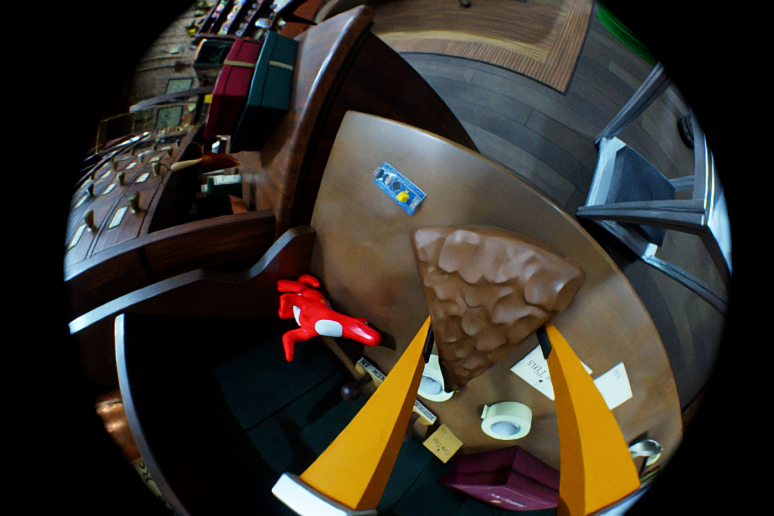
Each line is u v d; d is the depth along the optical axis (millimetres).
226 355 216
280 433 180
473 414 174
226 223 174
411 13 540
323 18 886
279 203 220
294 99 158
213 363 194
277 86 141
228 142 497
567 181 585
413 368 77
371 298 215
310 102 149
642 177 219
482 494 118
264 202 256
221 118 130
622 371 67
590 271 87
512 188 109
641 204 150
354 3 622
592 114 364
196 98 873
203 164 188
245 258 229
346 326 203
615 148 302
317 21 947
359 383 217
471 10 354
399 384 70
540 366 120
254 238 225
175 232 116
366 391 293
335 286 251
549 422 117
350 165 184
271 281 230
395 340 211
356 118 163
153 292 80
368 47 132
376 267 198
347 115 168
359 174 180
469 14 384
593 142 428
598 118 351
